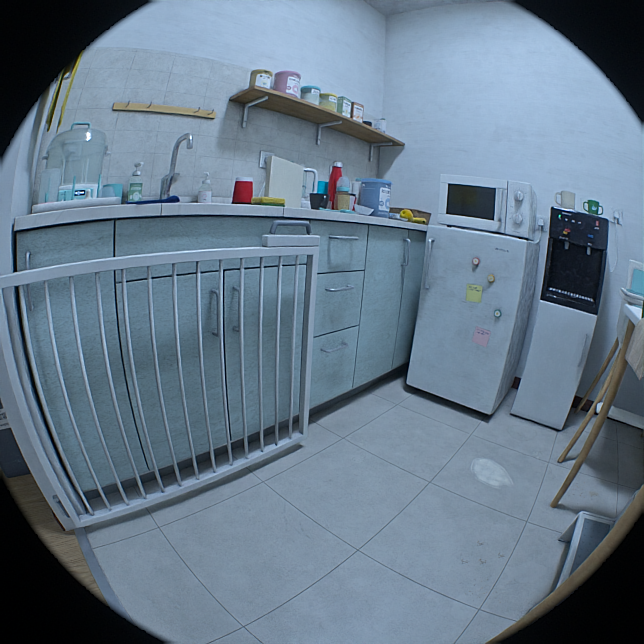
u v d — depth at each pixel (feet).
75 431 1.843
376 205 4.417
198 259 2.406
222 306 2.708
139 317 2.385
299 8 4.165
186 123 3.778
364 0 5.106
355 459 3.811
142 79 2.984
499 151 5.225
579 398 4.837
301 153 5.464
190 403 2.928
